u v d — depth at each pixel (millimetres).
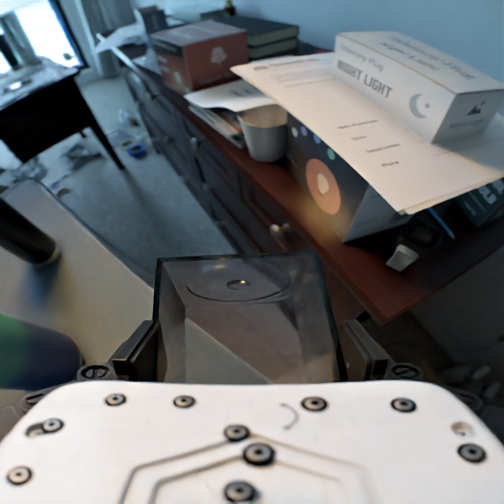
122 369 98
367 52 224
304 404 60
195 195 1384
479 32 382
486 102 194
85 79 2422
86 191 1653
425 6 424
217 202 1027
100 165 1764
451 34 432
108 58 2259
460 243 384
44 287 502
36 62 1228
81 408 56
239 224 943
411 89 210
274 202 443
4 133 1077
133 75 1071
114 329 458
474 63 440
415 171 211
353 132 236
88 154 1796
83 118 1310
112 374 91
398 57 206
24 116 1075
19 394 400
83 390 62
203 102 511
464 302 883
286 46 716
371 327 1180
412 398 60
